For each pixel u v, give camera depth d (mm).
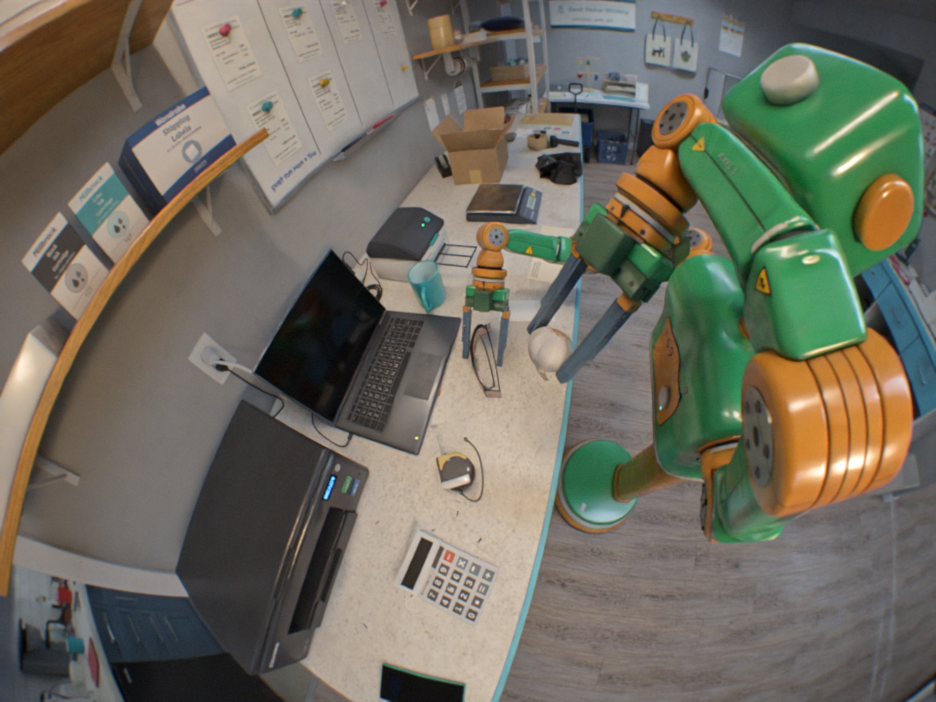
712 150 112
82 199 122
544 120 1441
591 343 236
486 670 289
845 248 72
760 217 83
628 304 202
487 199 911
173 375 387
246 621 237
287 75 468
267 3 313
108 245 180
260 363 440
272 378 459
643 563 920
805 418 53
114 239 187
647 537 979
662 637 696
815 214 78
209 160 287
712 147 112
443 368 606
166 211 214
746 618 580
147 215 286
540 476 462
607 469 1047
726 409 203
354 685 278
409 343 661
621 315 211
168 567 304
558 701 639
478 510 449
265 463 392
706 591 745
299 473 375
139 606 506
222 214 450
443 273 799
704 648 587
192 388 433
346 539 427
